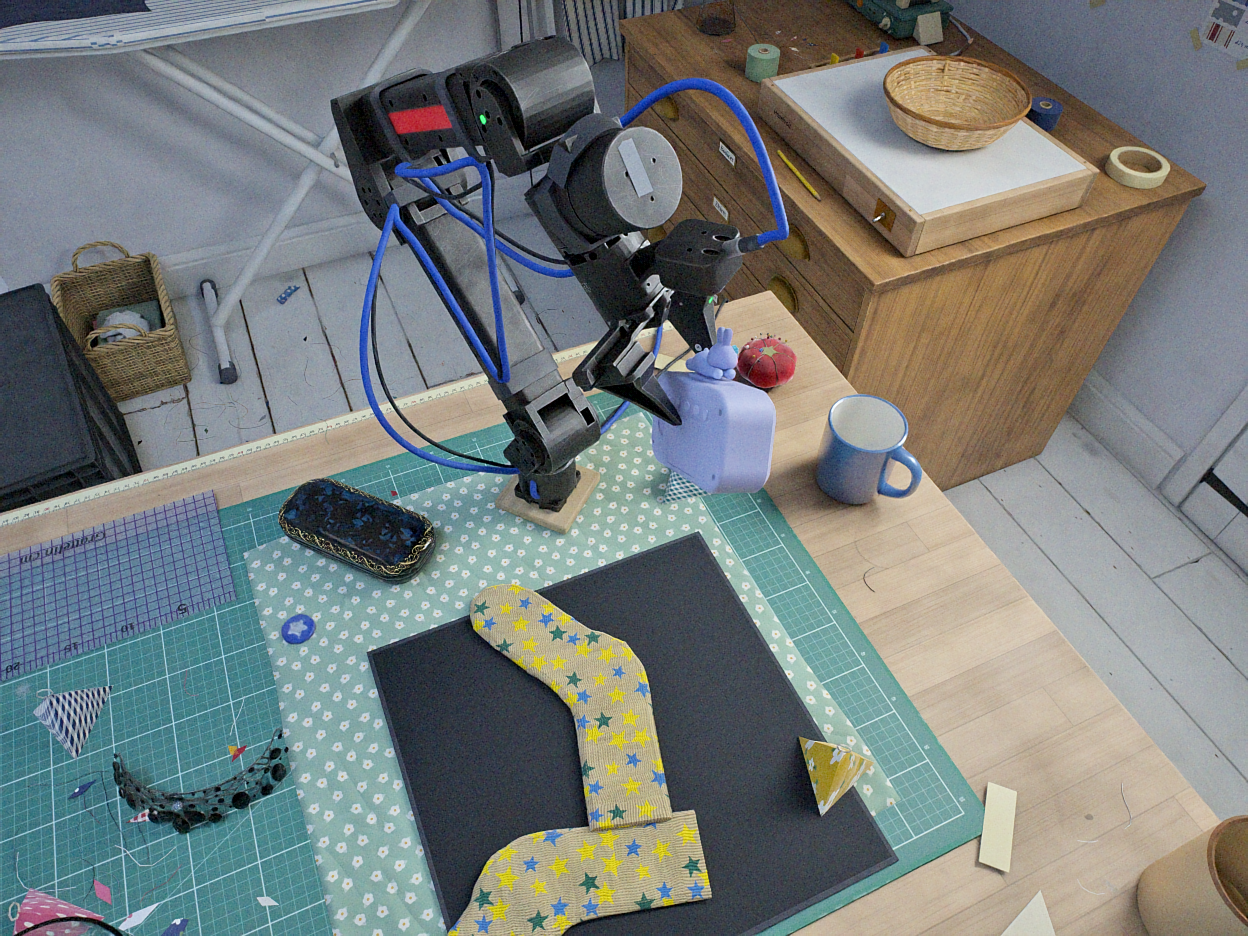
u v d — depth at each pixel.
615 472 0.972
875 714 0.797
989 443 2.047
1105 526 2.081
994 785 0.757
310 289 2.593
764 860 0.714
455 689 0.804
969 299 1.579
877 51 1.881
